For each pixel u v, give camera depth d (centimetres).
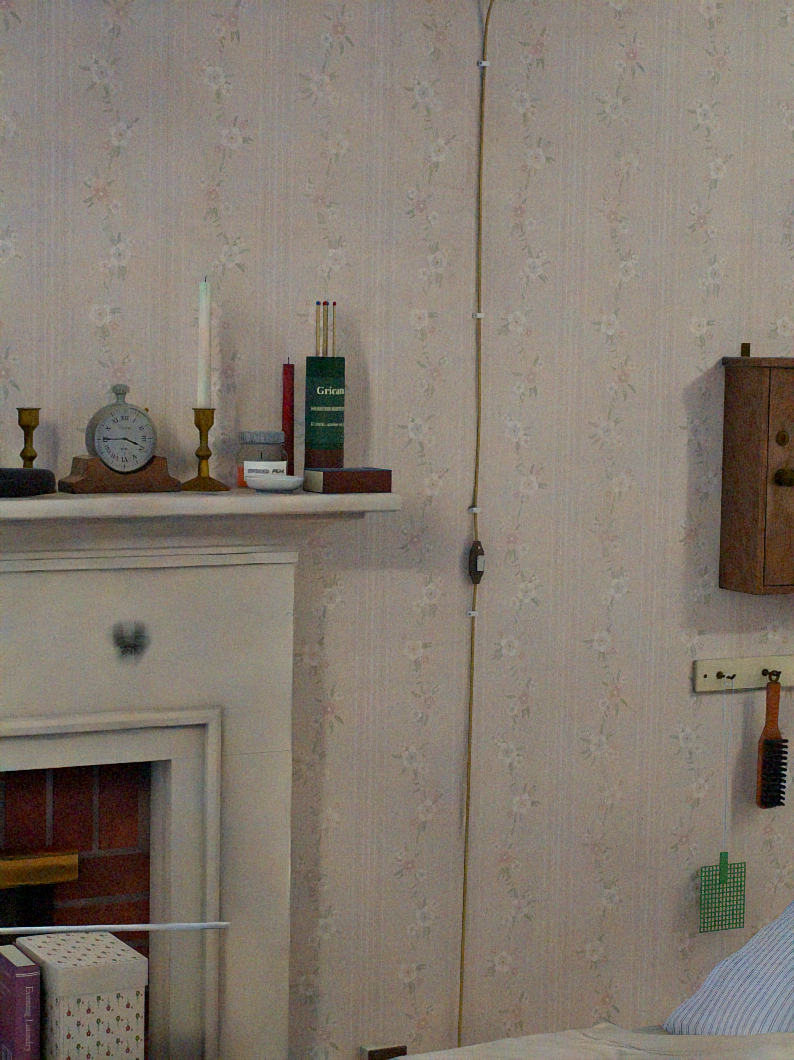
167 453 337.5
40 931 298.1
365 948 359.6
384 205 350.2
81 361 330.3
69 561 321.0
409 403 355.0
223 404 340.9
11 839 329.5
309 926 354.8
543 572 368.6
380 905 360.2
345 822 356.1
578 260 366.6
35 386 327.5
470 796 366.0
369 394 351.7
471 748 365.3
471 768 365.6
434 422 357.3
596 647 374.4
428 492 357.8
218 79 336.2
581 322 367.8
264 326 342.8
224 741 334.8
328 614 351.7
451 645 362.0
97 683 325.1
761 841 392.9
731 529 380.2
